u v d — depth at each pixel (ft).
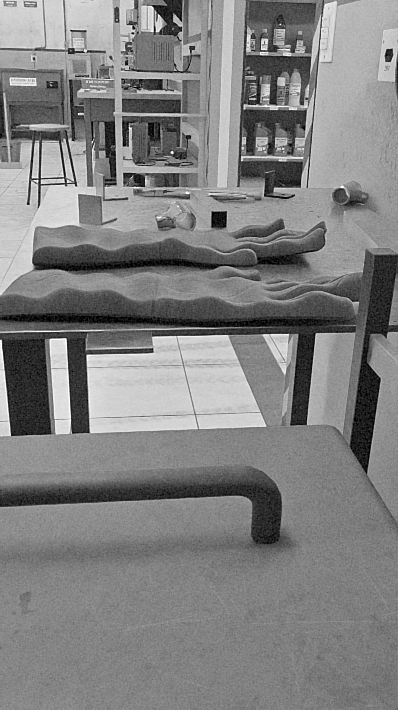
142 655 1.060
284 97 16.266
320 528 1.364
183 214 3.697
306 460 1.599
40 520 1.365
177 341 9.438
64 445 1.634
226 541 1.319
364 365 1.816
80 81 32.324
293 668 1.045
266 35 15.346
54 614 1.134
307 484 1.507
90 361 8.721
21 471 1.526
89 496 1.224
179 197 4.165
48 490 1.213
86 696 0.989
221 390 8.037
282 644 1.088
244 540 1.323
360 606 1.169
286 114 16.796
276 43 15.816
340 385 4.812
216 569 1.245
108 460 1.577
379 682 1.025
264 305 2.099
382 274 1.718
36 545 1.295
